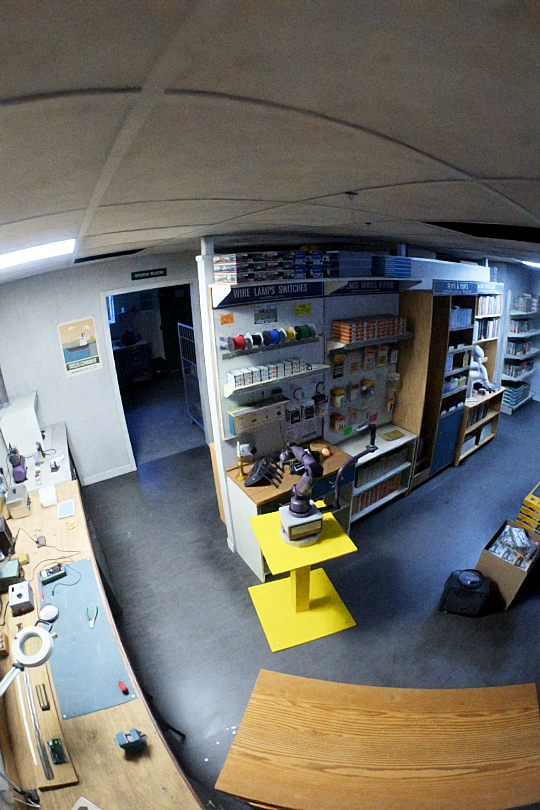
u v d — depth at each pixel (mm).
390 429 3381
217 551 2936
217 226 1534
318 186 743
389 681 1747
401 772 647
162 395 6456
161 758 779
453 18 105
